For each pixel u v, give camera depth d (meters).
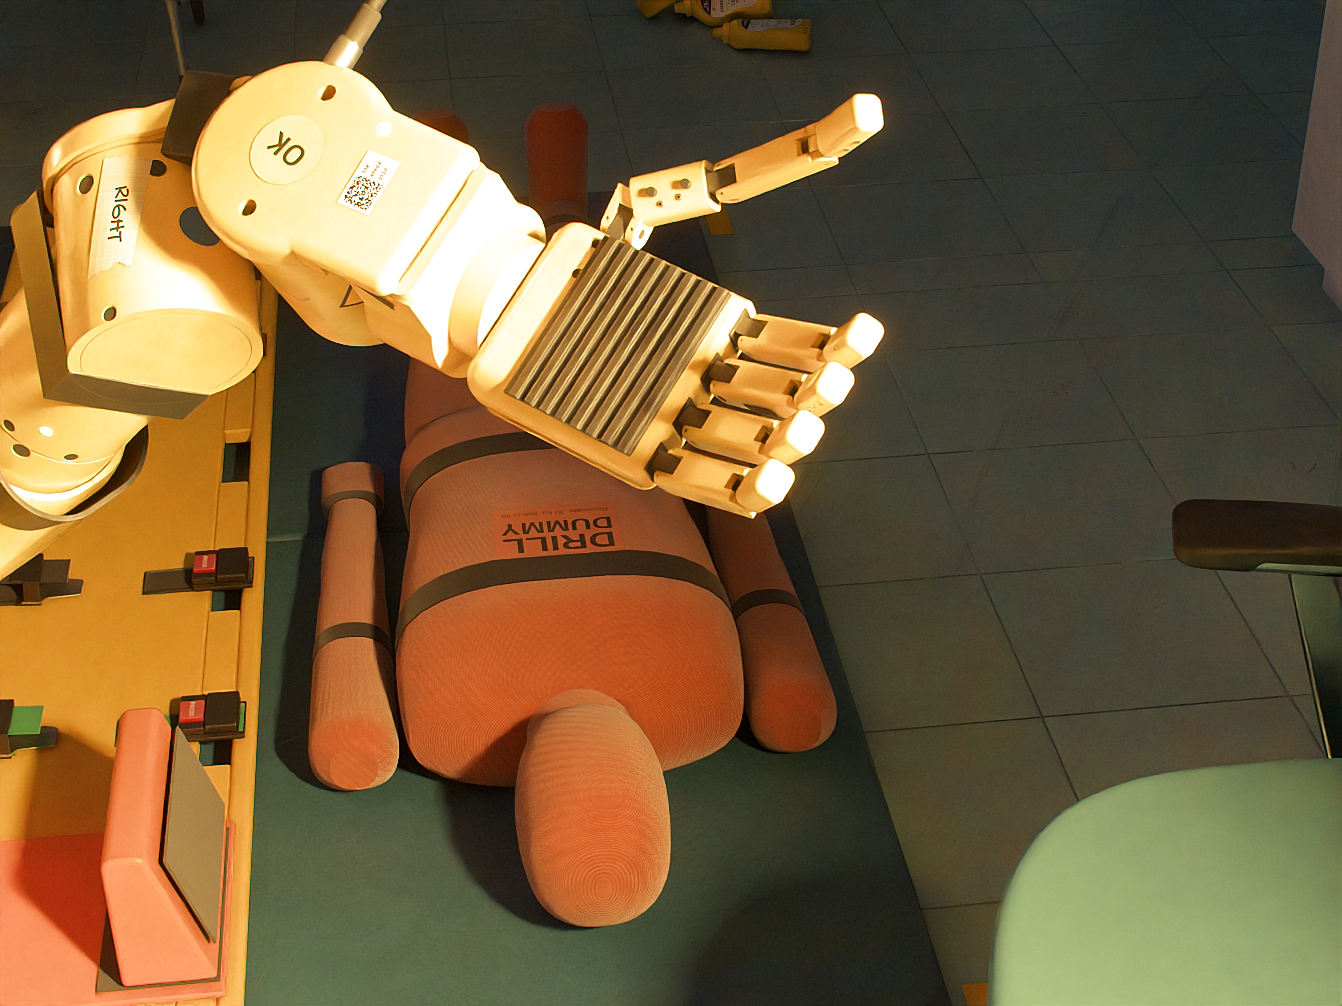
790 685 2.406
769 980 2.172
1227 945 1.502
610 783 2.123
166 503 2.832
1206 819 1.602
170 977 2.086
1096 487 2.987
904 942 2.215
